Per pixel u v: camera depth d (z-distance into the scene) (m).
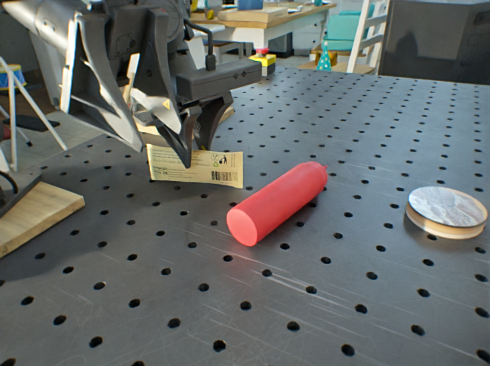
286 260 0.424
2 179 0.557
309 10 2.528
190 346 0.330
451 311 0.357
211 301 0.374
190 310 0.365
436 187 0.520
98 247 0.454
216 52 3.179
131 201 0.544
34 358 0.324
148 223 0.494
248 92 1.025
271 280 0.397
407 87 1.021
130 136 0.343
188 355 0.322
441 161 0.630
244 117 0.849
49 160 0.673
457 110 0.849
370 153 0.664
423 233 0.462
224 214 0.507
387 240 0.451
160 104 0.392
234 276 0.404
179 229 0.480
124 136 0.347
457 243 0.443
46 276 0.412
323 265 0.416
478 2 1.498
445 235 0.452
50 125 2.118
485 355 0.323
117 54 0.357
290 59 4.648
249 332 0.341
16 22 3.846
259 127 0.791
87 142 0.742
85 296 0.385
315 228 0.475
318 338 0.334
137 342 0.335
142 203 0.538
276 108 0.898
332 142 0.711
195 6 2.357
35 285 0.400
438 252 0.430
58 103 3.069
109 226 0.491
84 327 0.351
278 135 0.750
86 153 0.696
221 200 0.539
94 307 0.372
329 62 2.200
